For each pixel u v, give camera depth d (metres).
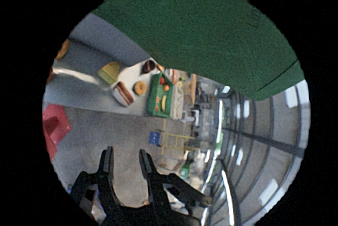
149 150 1.922
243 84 0.146
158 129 2.325
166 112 0.838
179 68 0.259
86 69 0.141
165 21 0.067
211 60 0.139
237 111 5.396
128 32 0.100
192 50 0.135
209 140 7.400
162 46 0.154
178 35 0.101
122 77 0.358
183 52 0.155
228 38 0.061
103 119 0.826
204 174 7.042
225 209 1.584
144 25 0.079
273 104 1.267
